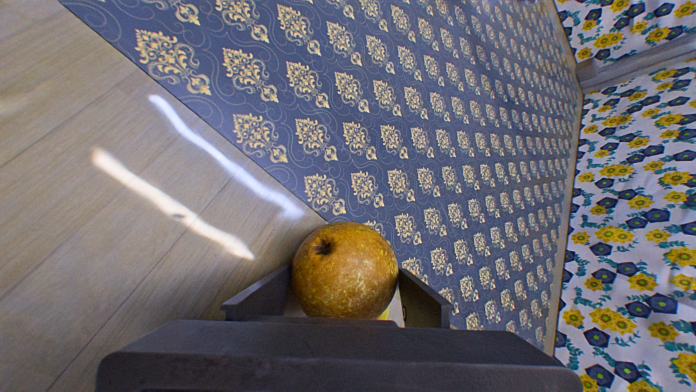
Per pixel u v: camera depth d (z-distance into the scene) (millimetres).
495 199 357
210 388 52
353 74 227
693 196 423
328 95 209
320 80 206
